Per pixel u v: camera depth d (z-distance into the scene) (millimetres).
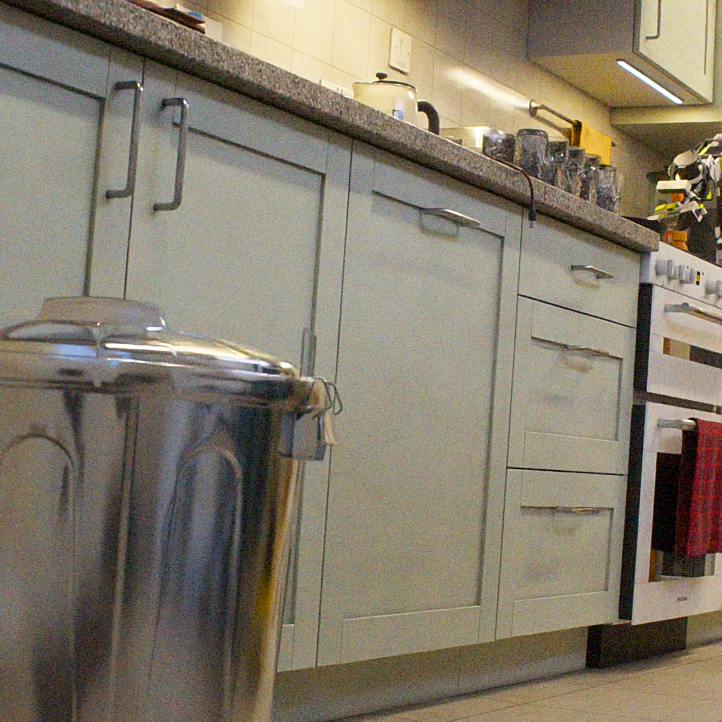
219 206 2153
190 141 2093
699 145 4566
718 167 4422
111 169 1946
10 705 1327
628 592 3433
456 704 2813
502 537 2914
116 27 1881
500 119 4186
